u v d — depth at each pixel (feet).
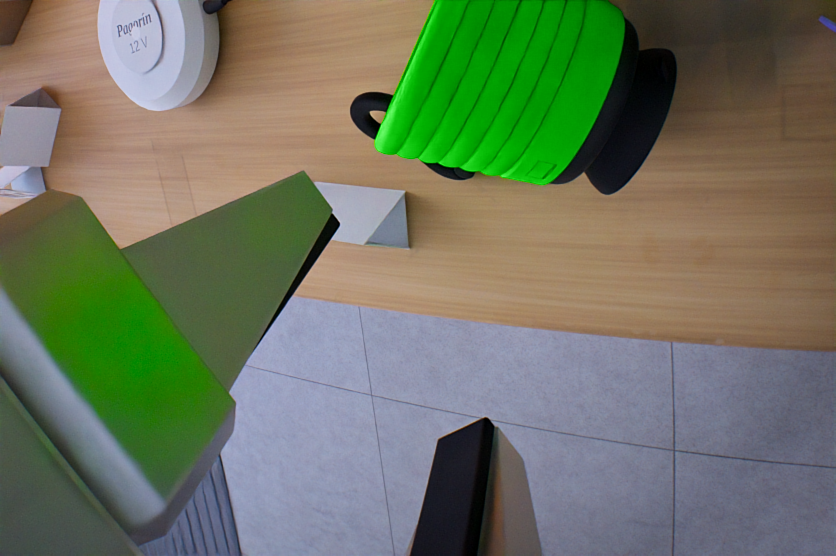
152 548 6.828
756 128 0.779
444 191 1.055
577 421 3.842
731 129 0.798
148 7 1.287
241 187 1.318
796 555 3.079
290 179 0.265
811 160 0.743
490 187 1.007
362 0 1.103
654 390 3.547
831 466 2.971
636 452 3.633
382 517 4.838
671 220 0.853
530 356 3.991
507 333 4.070
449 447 0.274
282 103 1.230
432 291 1.088
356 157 1.147
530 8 0.696
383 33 1.087
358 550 5.028
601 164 0.755
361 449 4.880
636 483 3.643
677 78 0.832
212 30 1.263
